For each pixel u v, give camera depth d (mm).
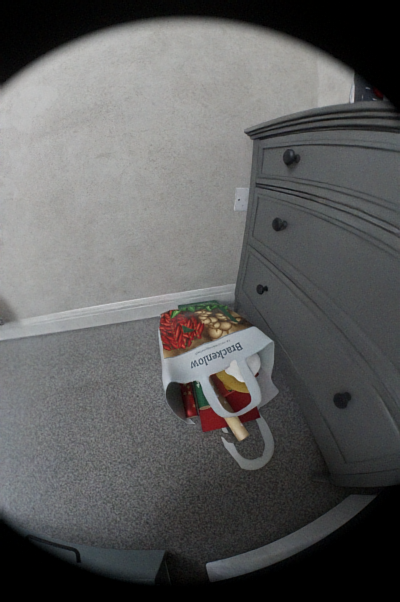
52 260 560
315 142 201
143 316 837
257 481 326
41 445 383
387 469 110
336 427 252
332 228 239
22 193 376
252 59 222
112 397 544
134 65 220
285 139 267
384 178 120
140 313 819
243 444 413
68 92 228
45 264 562
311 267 312
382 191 131
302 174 265
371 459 148
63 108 257
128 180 452
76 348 712
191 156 436
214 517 264
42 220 456
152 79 260
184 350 511
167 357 490
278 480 317
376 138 102
